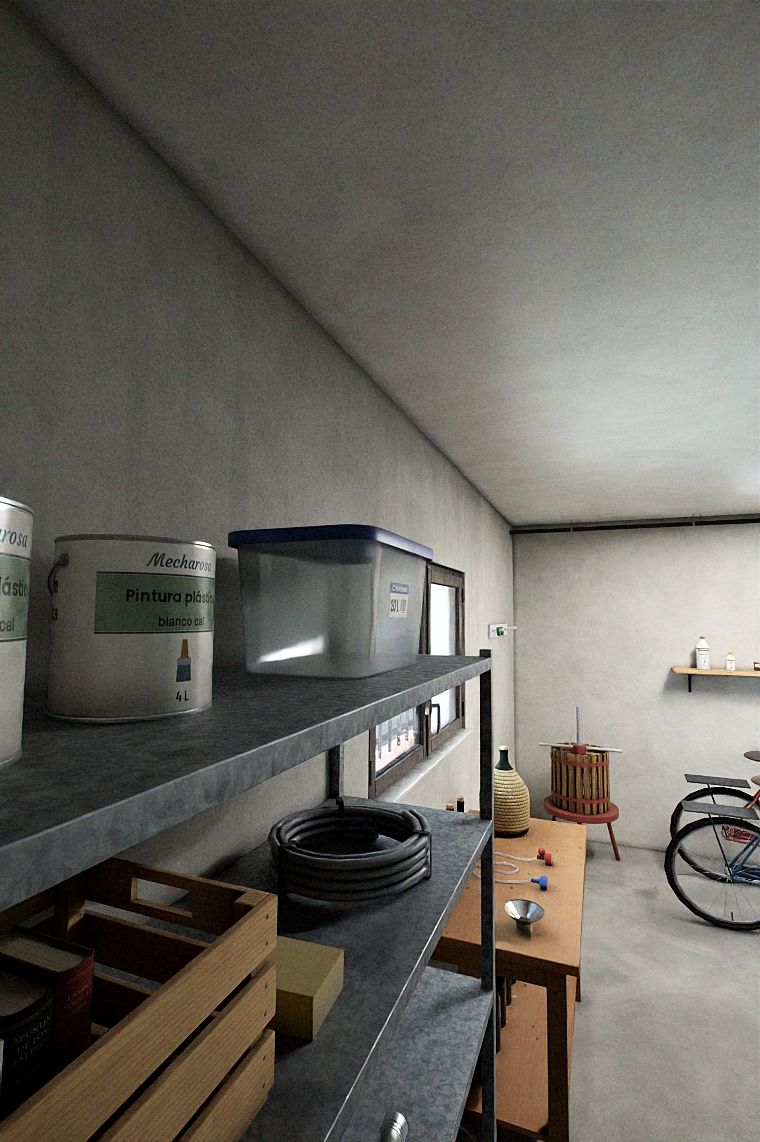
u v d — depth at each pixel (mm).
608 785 4036
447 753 2517
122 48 778
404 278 1306
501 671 4219
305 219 1113
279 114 879
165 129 908
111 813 304
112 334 859
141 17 737
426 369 1789
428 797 2377
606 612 4589
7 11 713
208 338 1074
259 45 772
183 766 380
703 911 3288
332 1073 603
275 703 649
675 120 885
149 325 931
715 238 1160
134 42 770
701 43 766
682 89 833
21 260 724
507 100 852
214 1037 483
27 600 408
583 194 1042
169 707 553
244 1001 524
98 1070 372
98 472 830
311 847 1185
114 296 864
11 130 715
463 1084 1055
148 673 541
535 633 4789
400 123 894
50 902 650
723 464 2881
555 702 4690
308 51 780
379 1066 1096
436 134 914
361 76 816
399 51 779
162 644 551
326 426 1540
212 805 382
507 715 4450
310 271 1281
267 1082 557
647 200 1055
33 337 737
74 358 795
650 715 4416
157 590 550
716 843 4191
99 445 832
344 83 827
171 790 346
